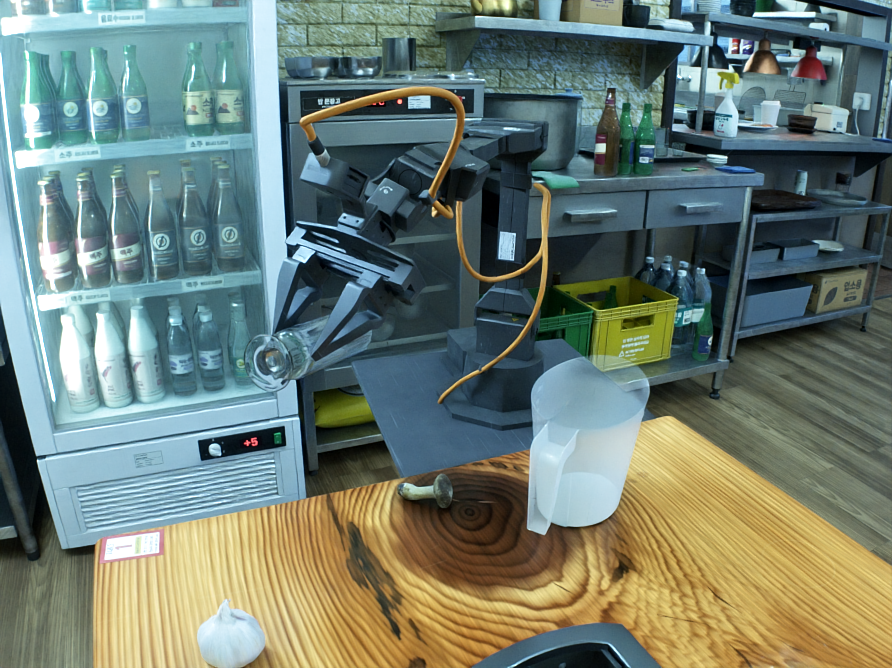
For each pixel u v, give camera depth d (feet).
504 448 3.257
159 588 1.897
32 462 5.954
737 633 1.756
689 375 7.870
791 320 9.605
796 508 2.291
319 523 2.227
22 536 5.104
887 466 6.725
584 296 9.201
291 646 1.723
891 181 13.700
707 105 19.213
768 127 9.465
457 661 1.692
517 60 7.671
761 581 1.949
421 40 7.161
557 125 6.515
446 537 2.174
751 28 8.966
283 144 5.580
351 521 2.242
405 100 5.578
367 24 6.902
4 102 4.248
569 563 2.056
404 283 2.005
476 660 1.696
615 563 2.052
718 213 7.197
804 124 9.819
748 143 8.195
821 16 14.516
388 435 3.356
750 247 8.700
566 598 1.912
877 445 7.139
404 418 3.520
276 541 2.131
